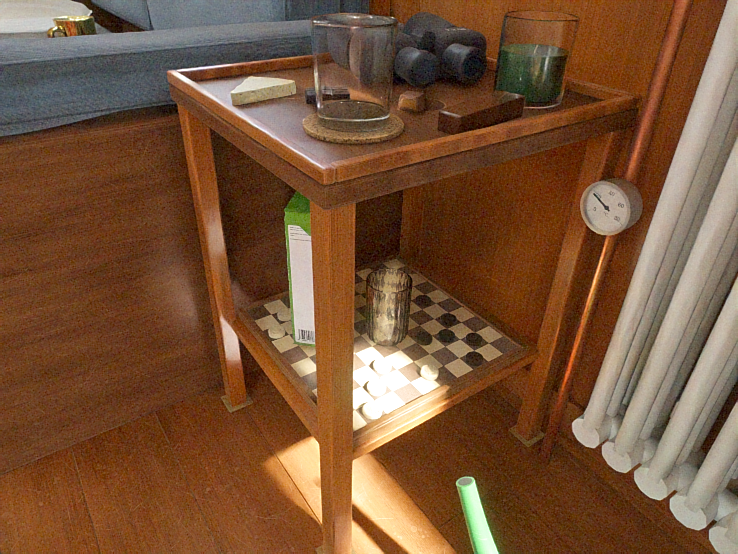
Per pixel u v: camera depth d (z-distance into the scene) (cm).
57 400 82.3
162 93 70.6
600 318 80.0
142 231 77.6
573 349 73.3
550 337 78.7
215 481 82.8
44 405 81.4
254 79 63.5
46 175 67.2
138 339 85.4
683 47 59.9
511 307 95.1
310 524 77.1
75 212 71.2
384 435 67.4
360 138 49.2
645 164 67.4
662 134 64.6
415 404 69.3
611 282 76.6
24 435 81.8
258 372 103.1
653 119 55.9
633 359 66.1
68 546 73.8
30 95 62.4
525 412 88.2
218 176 80.3
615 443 67.4
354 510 79.1
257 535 75.6
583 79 71.0
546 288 87.0
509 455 87.9
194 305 88.4
